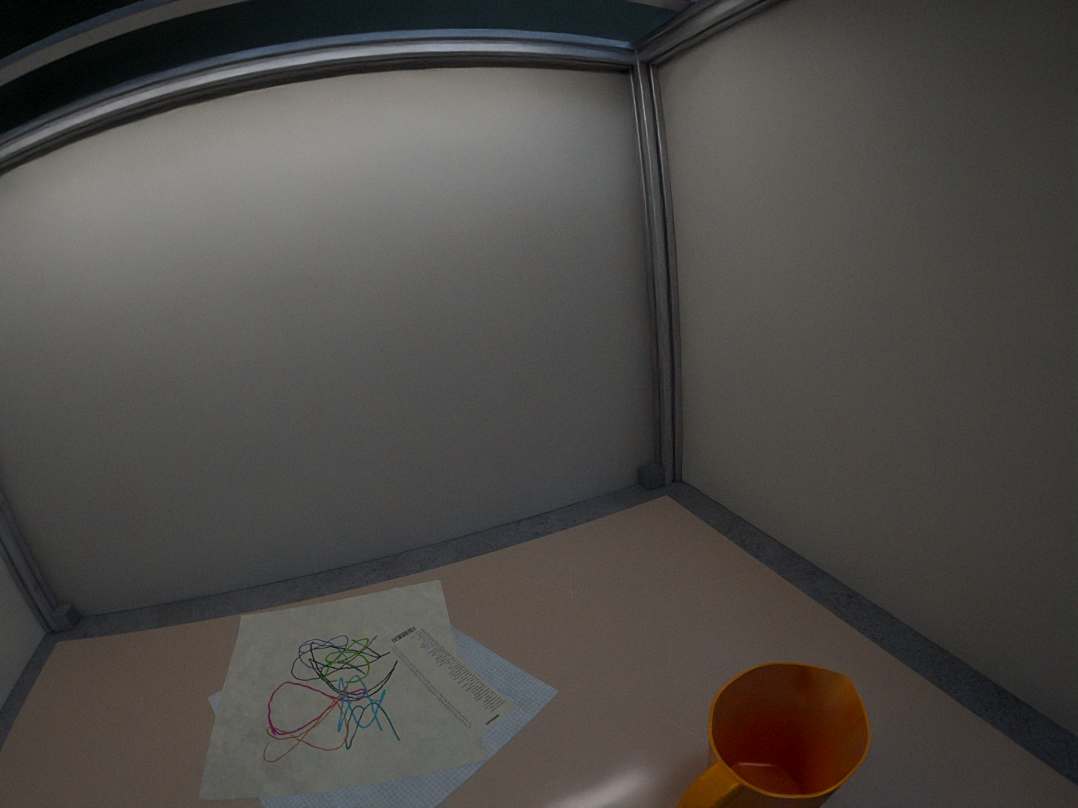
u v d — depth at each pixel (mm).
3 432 440
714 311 717
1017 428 309
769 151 525
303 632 573
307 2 839
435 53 547
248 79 477
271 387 621
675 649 507
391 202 620
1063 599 257
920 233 370
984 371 336
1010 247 283
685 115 647
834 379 526
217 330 570
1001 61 222
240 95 490
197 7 312
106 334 498
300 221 578
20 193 376
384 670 510
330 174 576
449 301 691
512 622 586
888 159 377
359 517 722
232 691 457
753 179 566
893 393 447
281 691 467
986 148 273
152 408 553
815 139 454
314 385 645
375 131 581
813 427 574
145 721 382
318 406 655
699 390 799
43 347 453
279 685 476
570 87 664
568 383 802
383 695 472
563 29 1078
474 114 625
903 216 383
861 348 478
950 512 391
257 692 461
